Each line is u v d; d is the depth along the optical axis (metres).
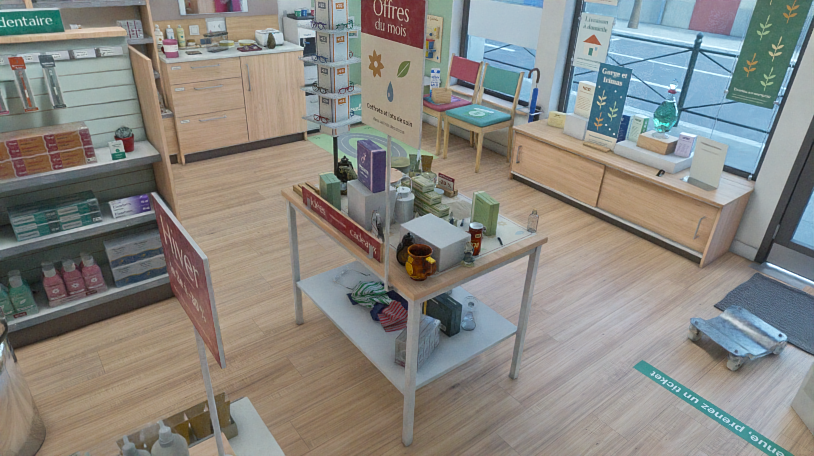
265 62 4.693
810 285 3.337
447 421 2.306
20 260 2.720
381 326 2.417
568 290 3.199
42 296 2.709
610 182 3.862
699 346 2.796
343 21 3.301
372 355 2.249
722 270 3.458
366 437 2.218
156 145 2.720
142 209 2.767
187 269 0.980
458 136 5.570
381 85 1.589
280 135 5.067
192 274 0.957
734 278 3.380
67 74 2.529
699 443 2.252
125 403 2.329
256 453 1.531
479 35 5.191
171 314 2.870
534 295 3.142
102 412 2.282
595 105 3.958
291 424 2.262
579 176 4.037
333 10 3.214
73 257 2.872
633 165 3.736
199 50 4.557
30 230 2.491
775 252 3.463
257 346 2.675
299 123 5.140
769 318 3.019
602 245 3.686
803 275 3.369
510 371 2.534
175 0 4.482
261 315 2.890
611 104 3.862
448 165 4.861
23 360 2.533
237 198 4.119
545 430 2.283
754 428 2.333
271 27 5.083
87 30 2.527
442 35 5.381
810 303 3.161
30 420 2.055
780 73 3.258
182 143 4.532
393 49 1.496
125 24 4.117
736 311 2.872
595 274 3.363
